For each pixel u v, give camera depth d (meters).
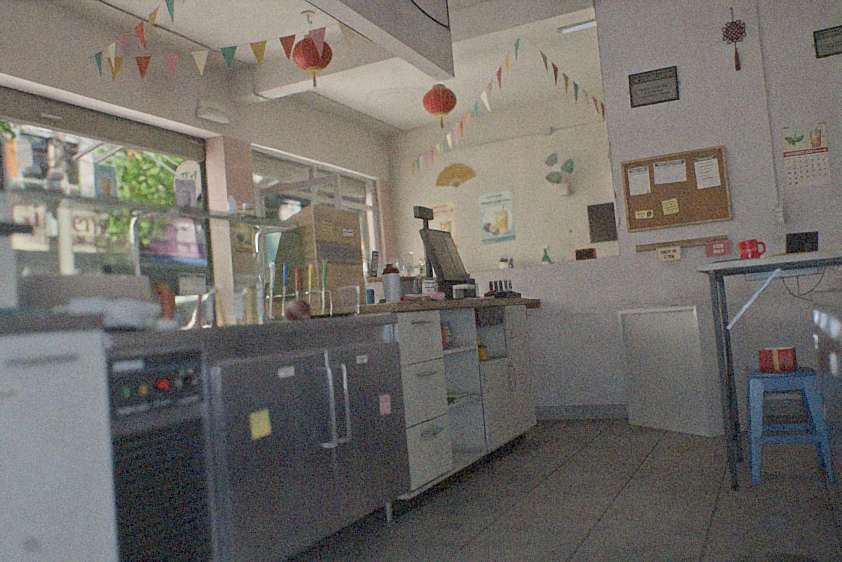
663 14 5.220
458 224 9.110
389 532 2.925
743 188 4.987
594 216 8.302
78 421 1.672
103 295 2.103
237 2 5.369
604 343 5.368
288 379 2.382
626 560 2.377
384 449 2.897
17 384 1.548
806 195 4.826
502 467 3.969
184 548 1.983
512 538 2.712
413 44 4.407
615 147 5.351
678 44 5.175
